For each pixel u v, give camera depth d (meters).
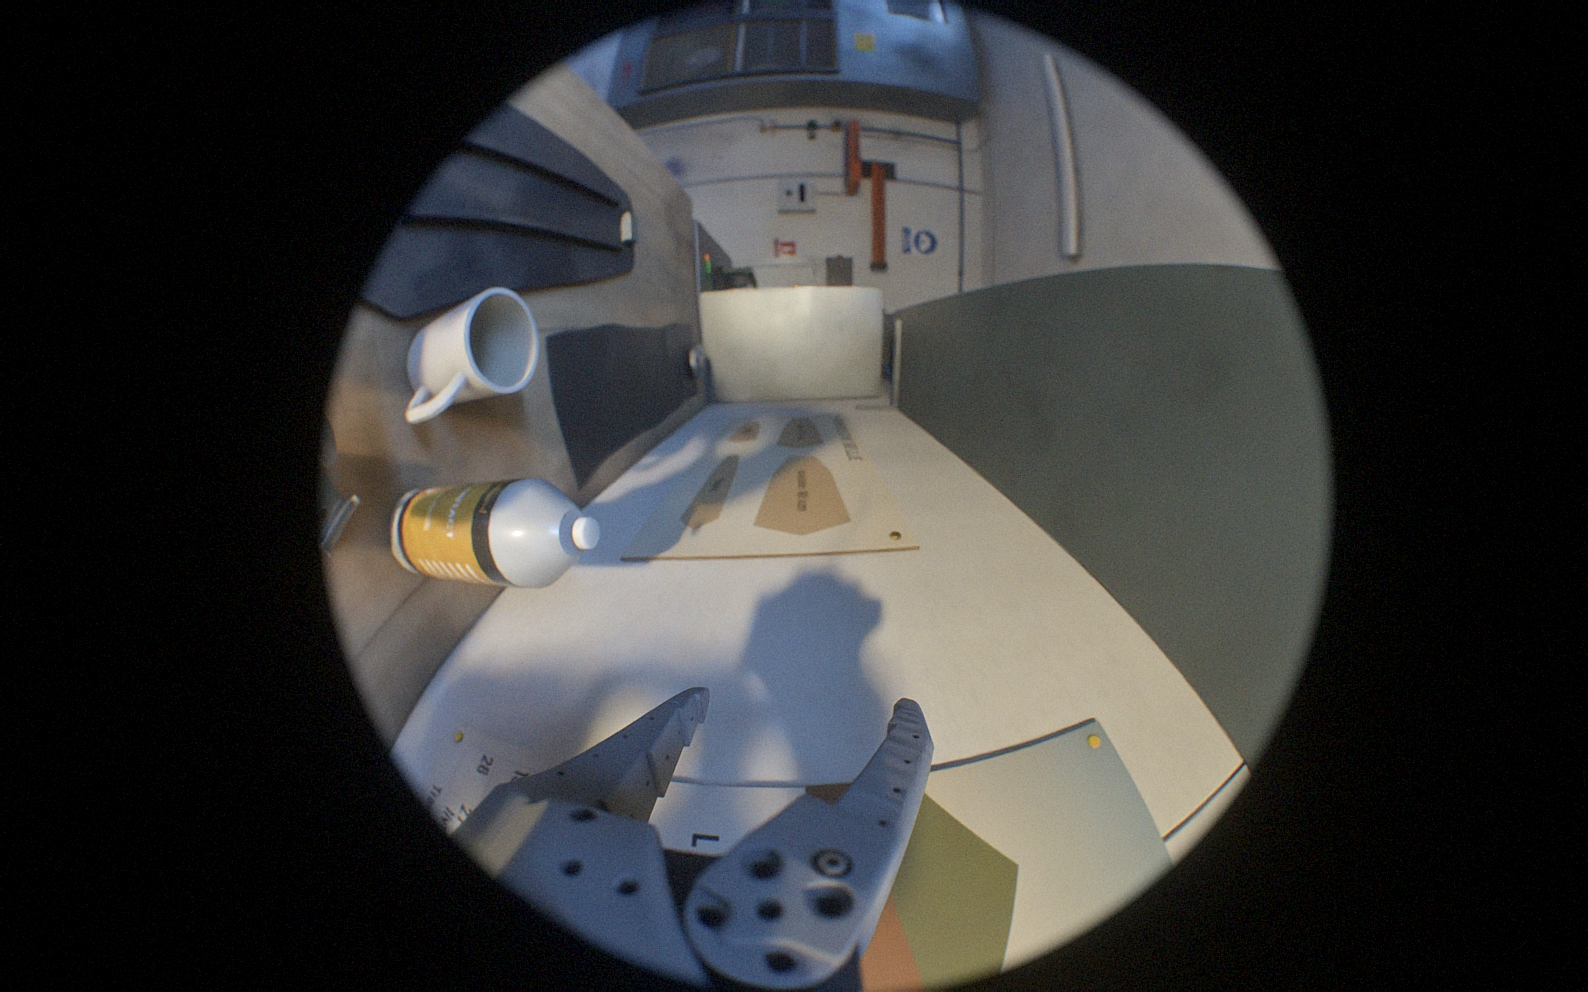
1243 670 0.099
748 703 0.180
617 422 0.494
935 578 0.284
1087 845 0.081
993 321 0.410
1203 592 0.146
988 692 0.180
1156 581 0.191
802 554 0.313
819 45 0.972
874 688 0.190
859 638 0.227
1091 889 0.059
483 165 0.123
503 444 0.256
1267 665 0.081
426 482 0.163
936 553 0.317
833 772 0.143
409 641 0.125
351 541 0.086
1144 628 0.198
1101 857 0.072
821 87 1.194
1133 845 0.069
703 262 0.914
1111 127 0.597
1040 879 0.074
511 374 0.201
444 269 0.136
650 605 0.252
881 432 0.717
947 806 0.119
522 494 0.144
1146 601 0.199
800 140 1.542
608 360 0.455
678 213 0.660
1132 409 0.212
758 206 1.741
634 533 0.353
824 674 0.200
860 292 0.948
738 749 0.153
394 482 0.130
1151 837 0.068
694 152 1.511
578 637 0.213
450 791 0.075
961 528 0.358
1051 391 0.315
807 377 1.055
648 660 0.203
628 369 0.522
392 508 0.127
